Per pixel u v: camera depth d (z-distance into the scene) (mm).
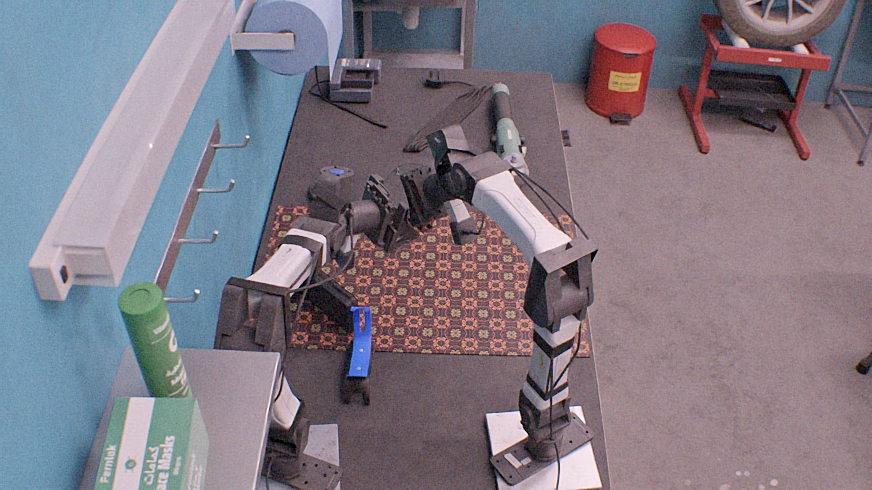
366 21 3964
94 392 1000
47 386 863
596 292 3147
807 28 3549
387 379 1673
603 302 3109
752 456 2602
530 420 1446
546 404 1420
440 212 1531
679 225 3453
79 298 953
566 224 2038
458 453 1547
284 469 1441
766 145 3927
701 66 3836
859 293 3179
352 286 1859
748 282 3210
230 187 1429
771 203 3589
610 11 3973
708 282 3204
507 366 1708
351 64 2464
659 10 3958
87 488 942
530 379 1419
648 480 2536
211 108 1515
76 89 915
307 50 1657
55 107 862
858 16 3837
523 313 1815
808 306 3119
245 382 1077
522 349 1739
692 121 3978
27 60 785
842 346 2965
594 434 1586
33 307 829
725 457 2600
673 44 4083
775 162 3825
